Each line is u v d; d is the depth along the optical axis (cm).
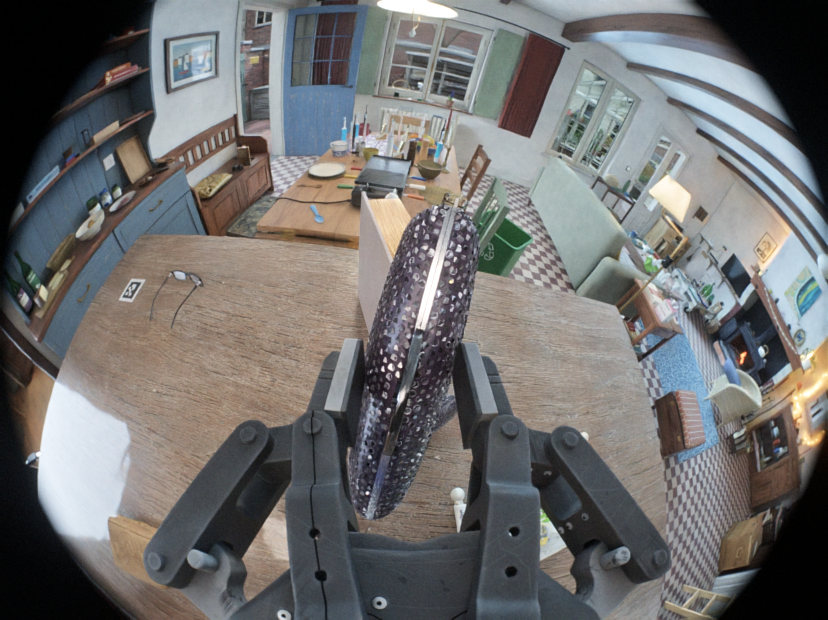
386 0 55.7
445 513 37.3
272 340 49.8
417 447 10.5
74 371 25.8
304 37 157.1
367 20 165.9
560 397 55.0
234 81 129.1
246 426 5.9
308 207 97.6
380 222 36.9
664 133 215.4
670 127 201.5
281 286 58.1
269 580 23.3
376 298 41.3
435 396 10.5
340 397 7.4
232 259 60.0
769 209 121.0
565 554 33.0
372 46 199.0
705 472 125.1
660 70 107.0
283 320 53.0
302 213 94.6
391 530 34.1
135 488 22.2
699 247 335.8
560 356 62.2
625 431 51.9
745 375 143.9
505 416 7.1
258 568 24.1
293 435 6.0
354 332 55.0
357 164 130.0
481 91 246.0
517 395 53.5
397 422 7.9
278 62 178.7
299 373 47.2
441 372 10.2
